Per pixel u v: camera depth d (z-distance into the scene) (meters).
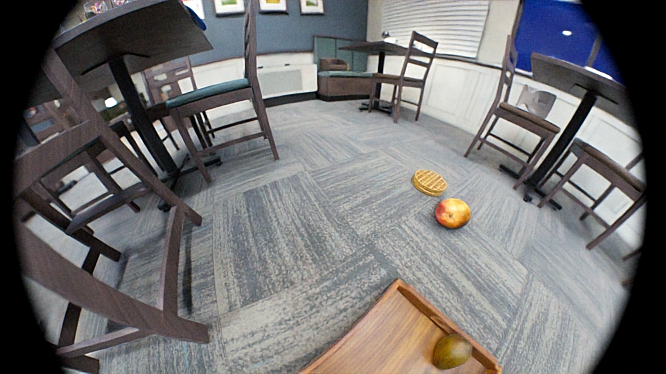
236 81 0.532
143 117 0.482
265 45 1.605
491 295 0.321
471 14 0.788
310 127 1.310
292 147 1.016
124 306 0.130
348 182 0.731
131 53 0.287
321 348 0.283
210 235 0.509
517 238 0.449
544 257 0.359
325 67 1.899
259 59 1.693
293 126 1.347
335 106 1.964
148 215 0.566
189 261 0.424
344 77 1.996
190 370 0.204
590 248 0.284
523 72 0.706
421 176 0.708
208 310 0.324
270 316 0.334
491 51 0.869
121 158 0.233
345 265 0.443
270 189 0.700
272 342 0.288
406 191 0.682
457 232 0.506
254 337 0.292
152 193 0.696
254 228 0.540
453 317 0.303
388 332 0.297
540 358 0.145
